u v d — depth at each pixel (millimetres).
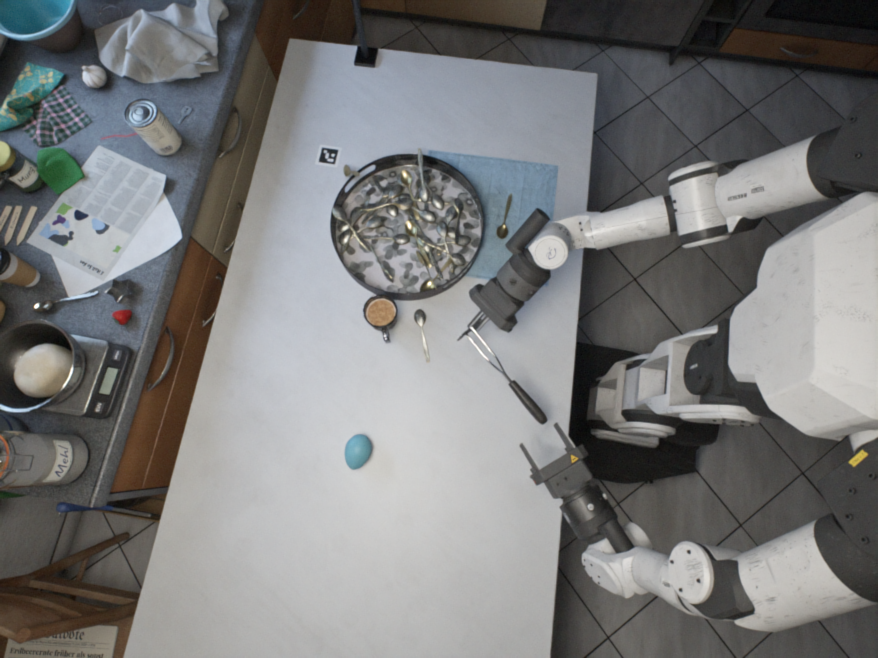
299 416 1167
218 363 1200
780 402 593
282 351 1206
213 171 1257
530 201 1296
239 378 1191
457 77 1396
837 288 536
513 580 1074
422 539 1097
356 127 1359
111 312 1084
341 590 1073
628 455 1662
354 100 1381
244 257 1268
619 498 1789
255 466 1139
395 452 1144
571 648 1673
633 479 1643
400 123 1361
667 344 1040
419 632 1051
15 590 1165
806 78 2220
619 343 1931
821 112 2176
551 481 962
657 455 1661
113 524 1788
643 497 1789
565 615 1697
